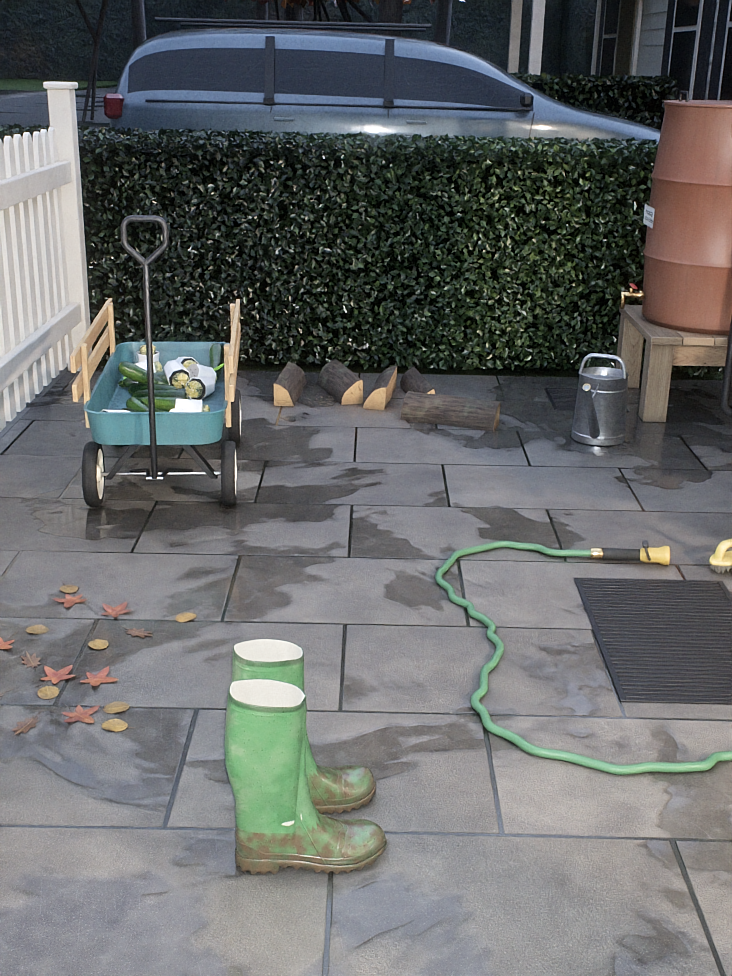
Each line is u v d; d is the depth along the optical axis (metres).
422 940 1.844
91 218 5.038
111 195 5.004
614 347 5.182
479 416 4.403
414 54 8.827
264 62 8.799
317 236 5.033
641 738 2.408
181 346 4.172
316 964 1.791
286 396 4.627
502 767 2.298
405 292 5.101
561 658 2.722
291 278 5.057
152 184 4.943
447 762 2.309
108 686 2.560
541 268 5.035
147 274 3.174
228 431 4.071
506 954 1.820
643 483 3.875
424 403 4.477
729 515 3.614
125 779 2.233
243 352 5.215
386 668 2.659
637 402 4.801
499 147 4.897
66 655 2.686
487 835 2.098
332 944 1.832
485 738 2.396
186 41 8.823
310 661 2.682
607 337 5.178
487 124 8.815
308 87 8.797
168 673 2.619
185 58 8.808
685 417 4.611
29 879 1.961
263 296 5.101
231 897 1.928
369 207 4.979
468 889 1.959
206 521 3.475
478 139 5.181
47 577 3.082
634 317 4.744
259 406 4.629
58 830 2.085
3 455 4.001
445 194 4.961
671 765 2.287
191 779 2.237
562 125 8.825
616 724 2.456
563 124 8.824
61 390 4.789
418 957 1.809
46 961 1.787
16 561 3.174
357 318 5.153
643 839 2.098
